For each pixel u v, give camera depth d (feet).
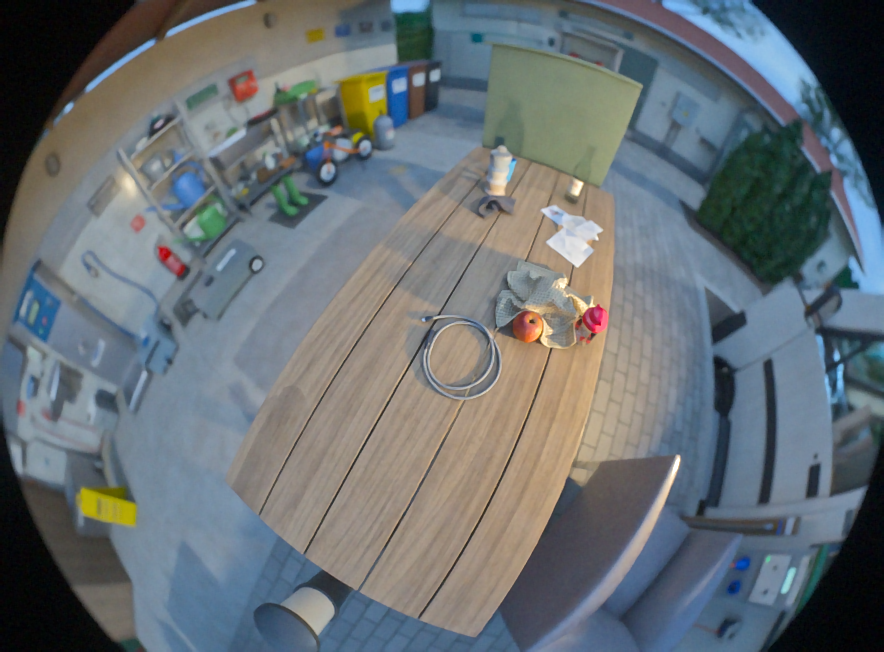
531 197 2.749
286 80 5.235
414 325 1.971
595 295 2.122
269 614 0.648
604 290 2.152
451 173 2.950
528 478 1.481
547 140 2.904
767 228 4.195
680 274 5.645
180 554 2.160
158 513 2.480
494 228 2.462
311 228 6.074
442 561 1.234
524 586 1.734
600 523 1.767
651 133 10.174
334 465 1.505
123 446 2.961
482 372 1.810
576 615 0.996
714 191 5.507
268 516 1.283
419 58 11.177
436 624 0.987
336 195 6.732
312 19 3.738
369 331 1.947
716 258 6.287
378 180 7.015
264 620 0.600
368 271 2.207
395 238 2.388
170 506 2.689
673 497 3.112
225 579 2.233
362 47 6.600
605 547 1.428
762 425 2.418
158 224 4.094
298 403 1.684
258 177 6.250
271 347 4.550
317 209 6.456
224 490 3.189
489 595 1.102
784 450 1.485
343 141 7.216
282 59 4.384
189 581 1.853
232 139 4.940
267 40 3.269
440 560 1.237
